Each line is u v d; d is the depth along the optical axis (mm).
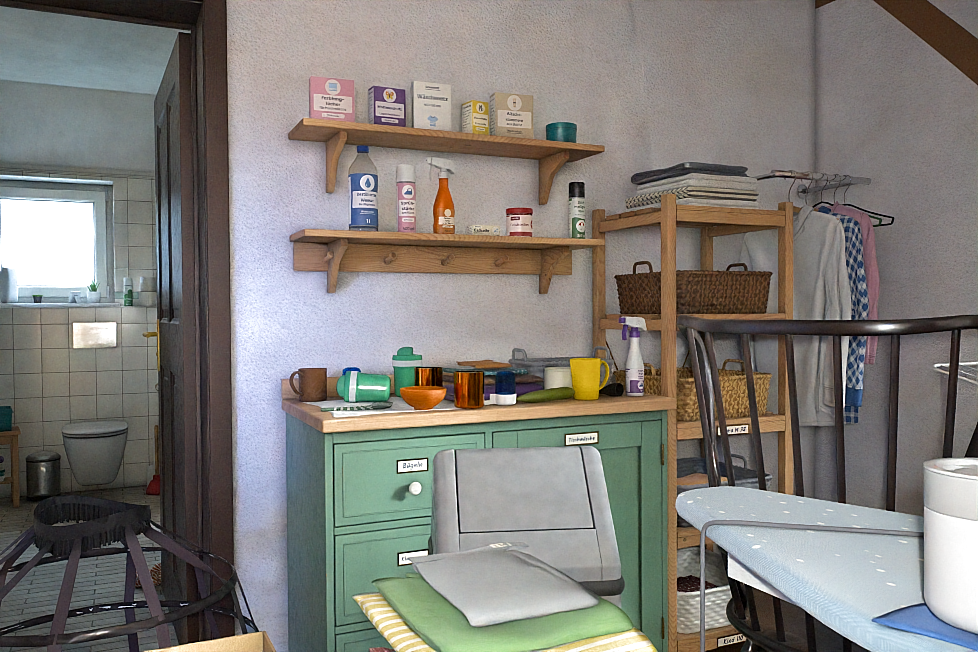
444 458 1656
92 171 5412
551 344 2782
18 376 5079
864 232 2726
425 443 2056
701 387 1812
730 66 3085
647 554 2346
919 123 2849
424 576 716
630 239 2909
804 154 3249
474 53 2645
